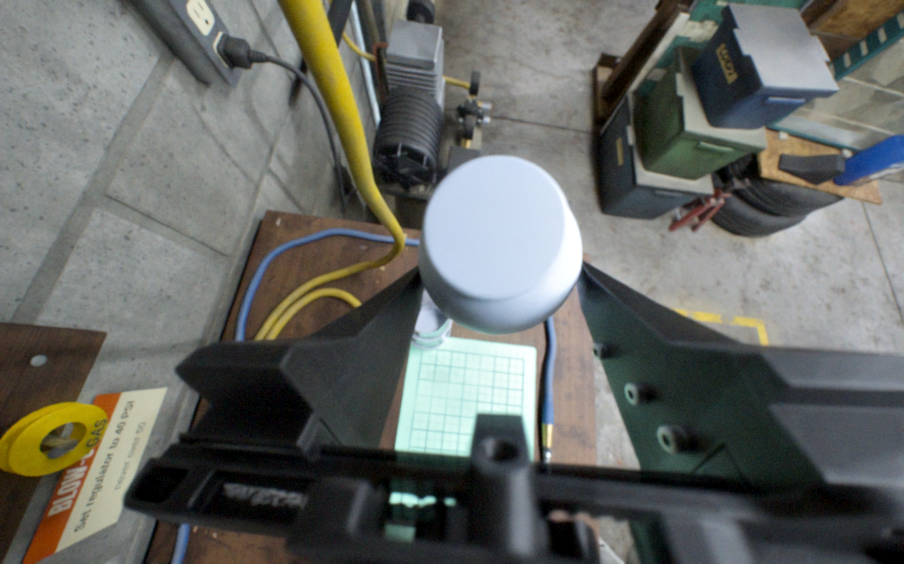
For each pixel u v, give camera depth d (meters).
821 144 1.398
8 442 0.214
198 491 0.061
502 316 0.099
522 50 1.953
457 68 1.856
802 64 0.922
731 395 0.051
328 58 0.102
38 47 0.234
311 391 0.064
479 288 0.072
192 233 0.397
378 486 0.058
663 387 0.070
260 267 0.474
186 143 0.372
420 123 0.601
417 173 0.611
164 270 0.365
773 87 0.885
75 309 0.281
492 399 0.456
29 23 0.228
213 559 0.374
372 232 0.521
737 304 1.551
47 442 0.222
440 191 0.076
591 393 0.475
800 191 1.337
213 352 0.060
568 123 1.807
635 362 0.080
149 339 0.357
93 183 0.285
